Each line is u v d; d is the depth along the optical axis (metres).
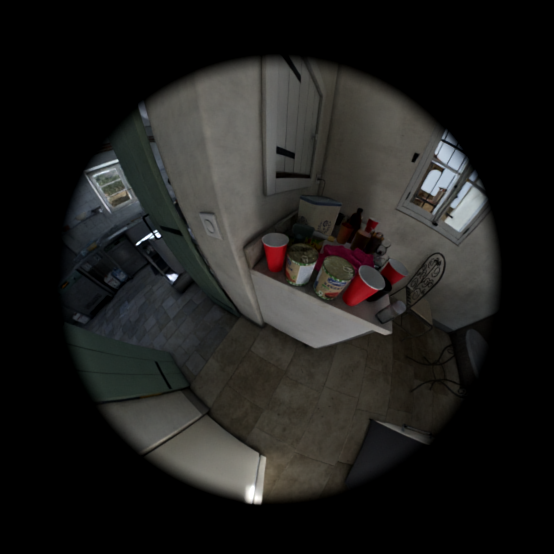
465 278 0.475
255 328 1.126
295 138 0.299
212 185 0.188
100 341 0.254
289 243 0.470
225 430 0.482
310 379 0.817
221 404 0.637
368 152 0.499
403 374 0.711
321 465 0.317
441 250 0.567
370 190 0.692
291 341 1.052
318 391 0.746
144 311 1.086
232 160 0.179
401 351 0.879
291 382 0.804
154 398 0.341
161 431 0.203
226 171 0.184
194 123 0.091
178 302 1.245
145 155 0.135
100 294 0.884
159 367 0.563
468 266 0.417
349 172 0.682
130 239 1.471
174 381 0.575
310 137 0.375
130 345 0.459
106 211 0.849
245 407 0.647
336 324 0.420
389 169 0.500
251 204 0.307
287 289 0.409
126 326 0.889
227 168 0.182
